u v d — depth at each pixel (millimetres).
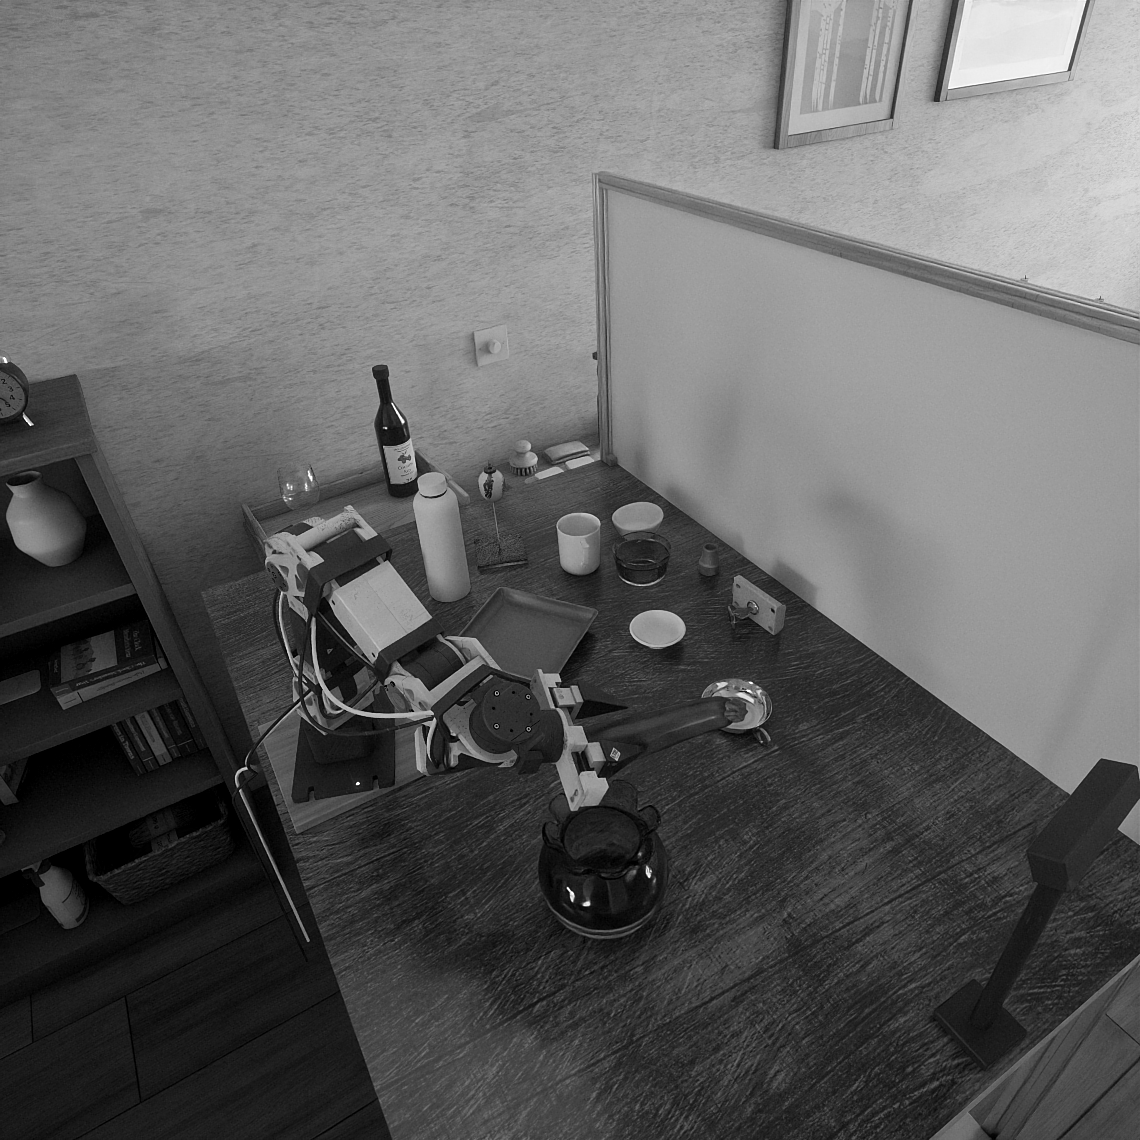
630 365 1535
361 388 1813
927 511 1033
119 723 1657
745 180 2078
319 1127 1539
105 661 1573
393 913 903
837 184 2245
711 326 1286
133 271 1475
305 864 959
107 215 1414
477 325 1885
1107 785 599
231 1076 1618
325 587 788
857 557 1173
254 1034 1682
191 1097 1591
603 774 826
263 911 1907
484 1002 820
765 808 993
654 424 1531
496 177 1738
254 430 1734
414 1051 785
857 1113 726
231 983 1771
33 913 1834
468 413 1988
